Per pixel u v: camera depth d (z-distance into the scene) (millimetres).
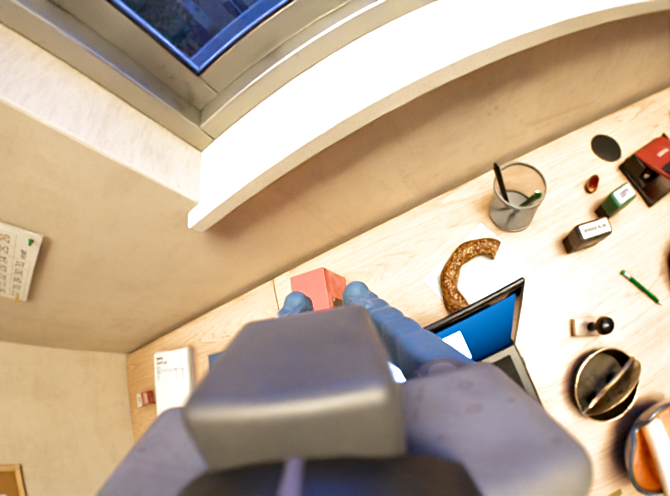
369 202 471
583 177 356
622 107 342
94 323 581
